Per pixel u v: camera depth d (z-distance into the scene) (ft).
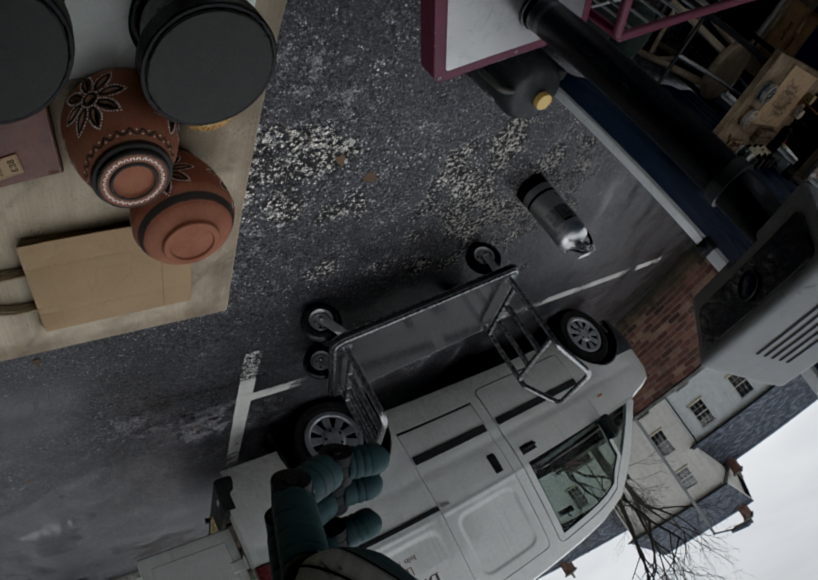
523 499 11.816
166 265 2.220
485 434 12.566
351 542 0.692
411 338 9.016
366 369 9.104
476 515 11.150
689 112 1.379
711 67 5.856
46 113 1.398
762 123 5.745
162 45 1.130
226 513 9.409
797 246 0.960
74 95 1.325
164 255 1.698
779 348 1.109
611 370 15.649
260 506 9.620
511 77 5.373
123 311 2.296
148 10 1.235
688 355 21.652
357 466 0.671
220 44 1.218
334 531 0.686
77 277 1.981
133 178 1.378
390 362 9.431
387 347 8.784
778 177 8.013
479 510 11.246
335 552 0.439
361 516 0.716
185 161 1.702
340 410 11.770
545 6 1.647
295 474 0.604
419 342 9.371
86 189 1.752
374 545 9.883
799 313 0.999
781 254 1.010
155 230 1.606
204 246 1.755
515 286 9.028
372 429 8.370
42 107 1.075
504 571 10.656
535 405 13.629
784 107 5.758
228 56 1.258
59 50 0.992
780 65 4.684
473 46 1.752
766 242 1.074
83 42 1.343
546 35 1.665
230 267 2.568
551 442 13.055
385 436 11.811
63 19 0.954
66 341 2.304
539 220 8.644
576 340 16.090
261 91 1.415
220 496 9.530
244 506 9.521
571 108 5.771
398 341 8.821
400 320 8.171
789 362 1.143
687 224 4.901
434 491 11.112
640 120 1.462
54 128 1.497
